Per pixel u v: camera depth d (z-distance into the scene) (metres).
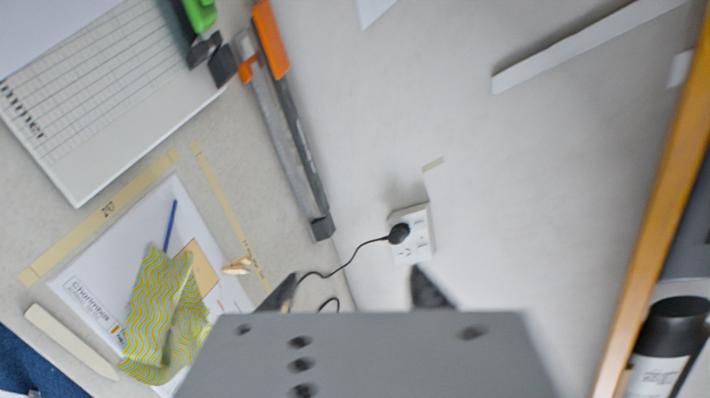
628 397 0.489
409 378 0.100
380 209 0.656
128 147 0.413
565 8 0.364
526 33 0.392
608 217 0.472
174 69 0.432
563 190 0.478
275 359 0.123
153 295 0.470
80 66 0.363
